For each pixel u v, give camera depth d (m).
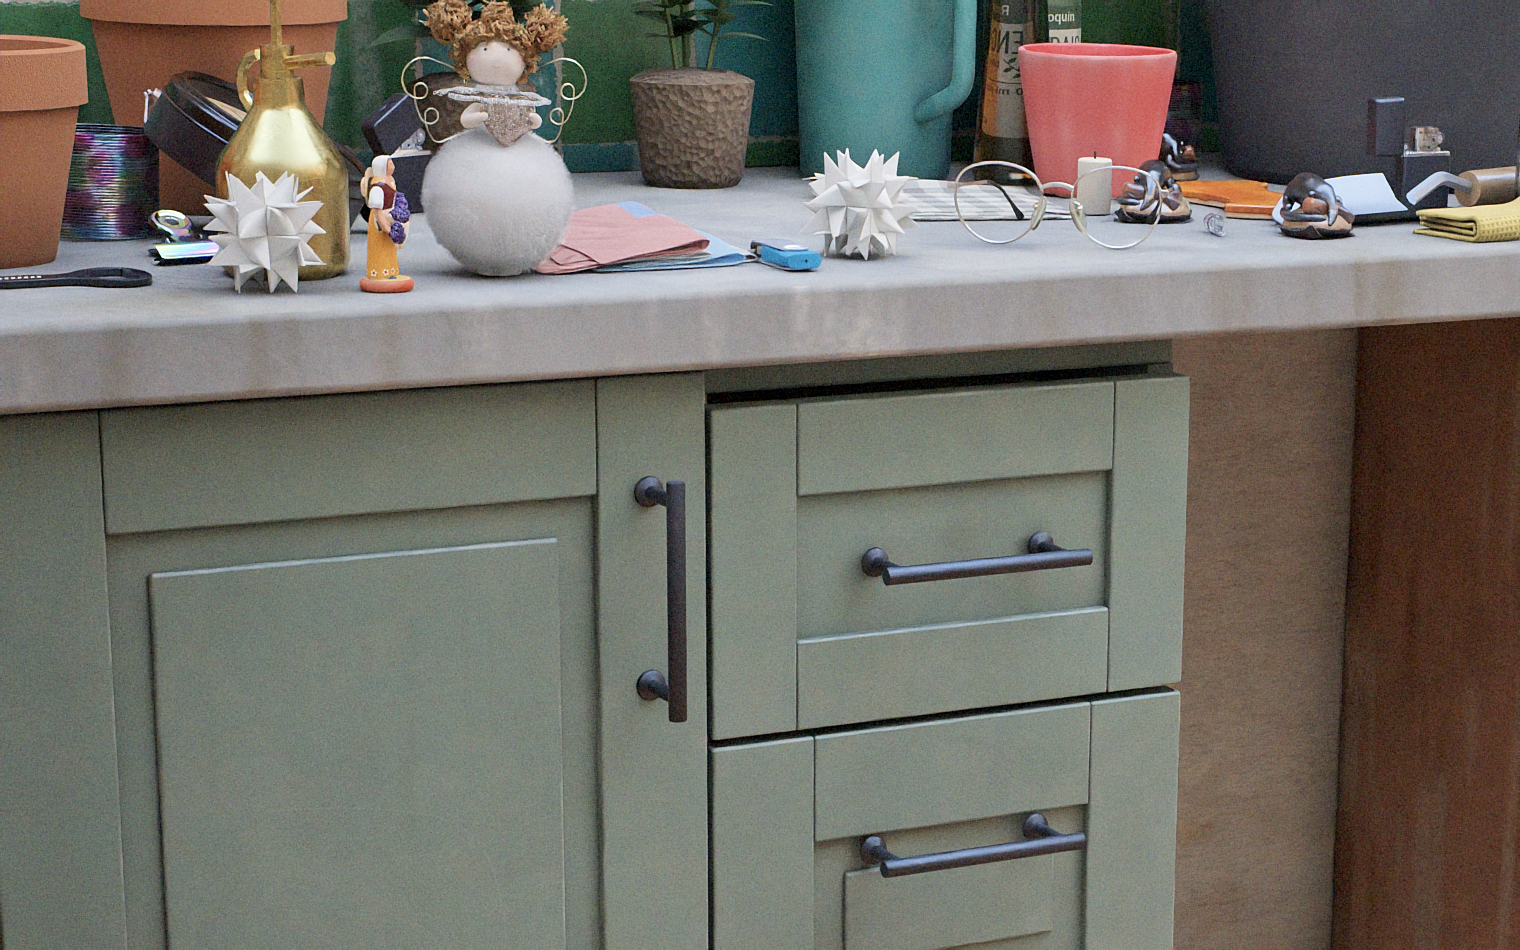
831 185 2.023
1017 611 2.093
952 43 2.414
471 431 1.879
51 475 1.769
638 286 1.900
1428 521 2.755
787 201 2.302
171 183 2.138
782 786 2.031
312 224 1.833
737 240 2.101
